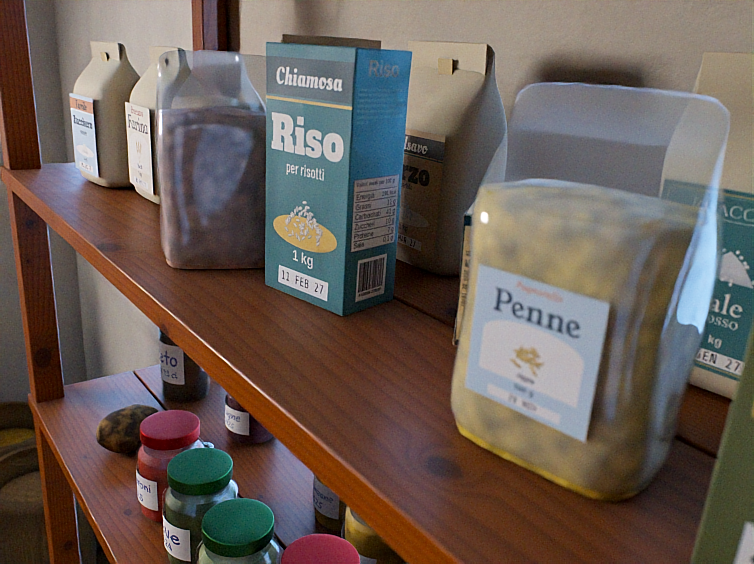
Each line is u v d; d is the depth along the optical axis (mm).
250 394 380
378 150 456
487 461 316
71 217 688
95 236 629
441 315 491
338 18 803
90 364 2084
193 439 765
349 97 430
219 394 1072
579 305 269
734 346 374
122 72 784
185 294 500
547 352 284
